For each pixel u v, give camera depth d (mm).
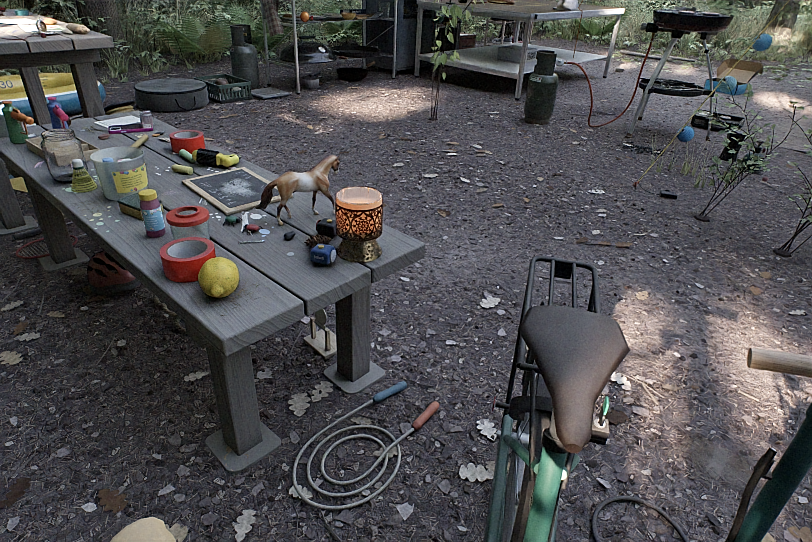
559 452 654
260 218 1343
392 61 5464
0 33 2032
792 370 702
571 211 2641
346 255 1177
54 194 1414
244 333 950
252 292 1051
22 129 1712
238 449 1257
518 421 1224
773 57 7843
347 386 1491
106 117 2061
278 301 1028
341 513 1154
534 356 656
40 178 1504
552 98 3979
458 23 5912
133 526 252
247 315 984
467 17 3654
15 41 1889
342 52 4944
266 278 1099
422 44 5604
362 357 1493
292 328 1711
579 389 588
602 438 782
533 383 742
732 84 2784
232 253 1192
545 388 794
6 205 2165
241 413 1217
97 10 4994
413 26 5412
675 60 7394
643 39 9249
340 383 1500
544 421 771
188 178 1554
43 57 2066
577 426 543
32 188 1829
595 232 2446
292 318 1027
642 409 1468
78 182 1464
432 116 4138
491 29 9317
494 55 5537
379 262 1178
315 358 1589
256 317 980
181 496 1172
